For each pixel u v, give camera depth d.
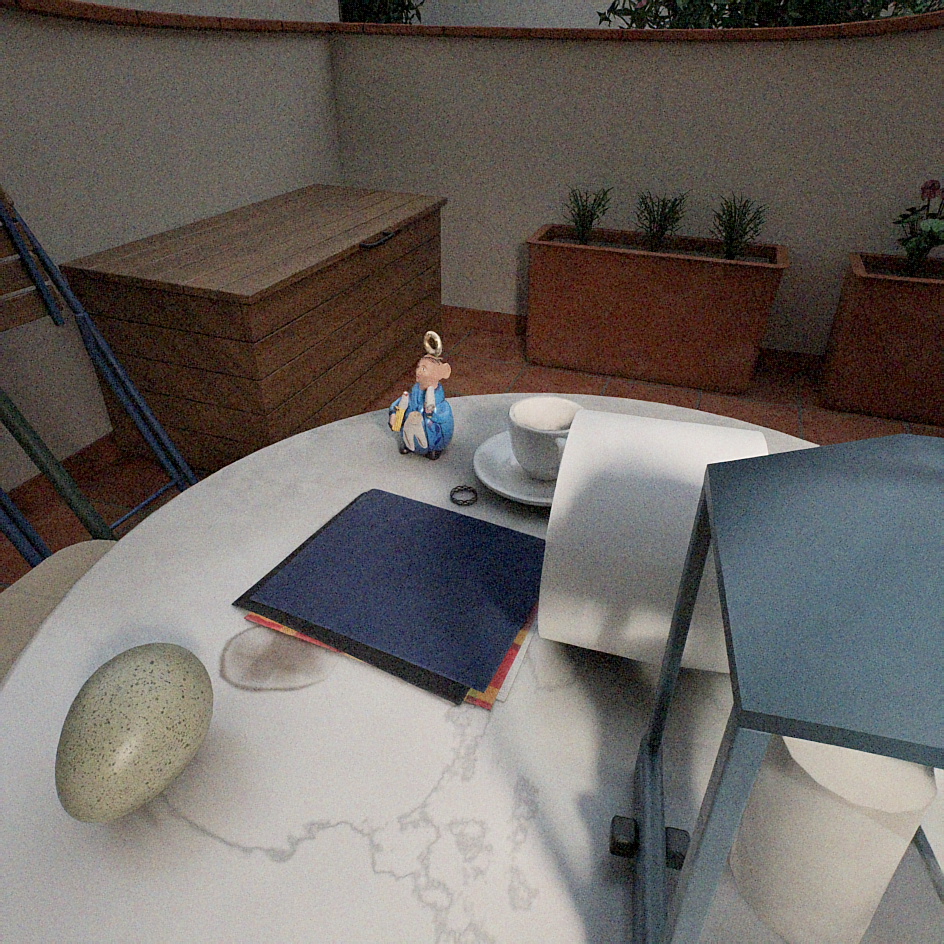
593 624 0.342
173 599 0.432
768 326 2.458
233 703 0.366
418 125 2.533
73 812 0.288
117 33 1.706
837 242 2.260
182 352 1.646
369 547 0.470
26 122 1.539
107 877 0.294
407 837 0.308
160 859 0.299
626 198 2.411
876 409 2.219
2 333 1.564
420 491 0.536
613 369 2.451
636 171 2.359
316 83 2.469
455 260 2.737
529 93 2.355
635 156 2.337
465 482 0.549
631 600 0.328
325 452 0.584
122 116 1.749
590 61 2.248
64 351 1.717
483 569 0.453
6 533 1.290
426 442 0.565
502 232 2.618
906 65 2.007
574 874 0.296
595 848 0.306
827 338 2.413
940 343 2.061
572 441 0.350
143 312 1.625
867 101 2.065
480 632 0.405
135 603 0.428
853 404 2.235
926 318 2.040
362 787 0.328
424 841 0.307
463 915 0.282
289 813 0.316
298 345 1.726
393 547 0.470
